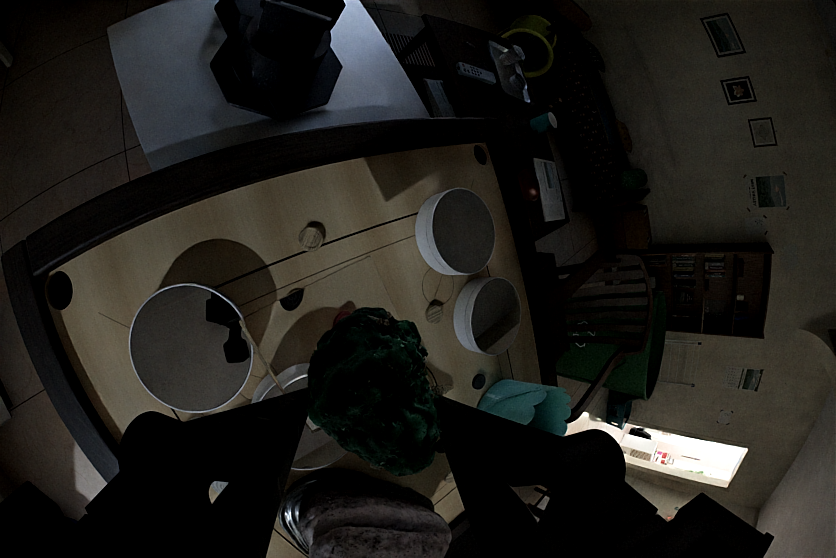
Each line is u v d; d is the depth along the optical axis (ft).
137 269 0.736
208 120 0.970
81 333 0.585
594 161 5.855
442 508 1.606
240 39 0.954
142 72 0.716
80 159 1.520
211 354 0.801
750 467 5.033
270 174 0.977
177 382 0.724
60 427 1.316
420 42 2.791
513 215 1.822
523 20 4.521
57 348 0.488
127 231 0.703
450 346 1.584
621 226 7.213
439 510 1.591
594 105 5.260
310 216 1.130
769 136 3.141
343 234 1.218
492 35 3.091
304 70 1.027
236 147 0.881
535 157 3.503
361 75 1.398
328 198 1.172
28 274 0.400
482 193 1.713
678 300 6.880
